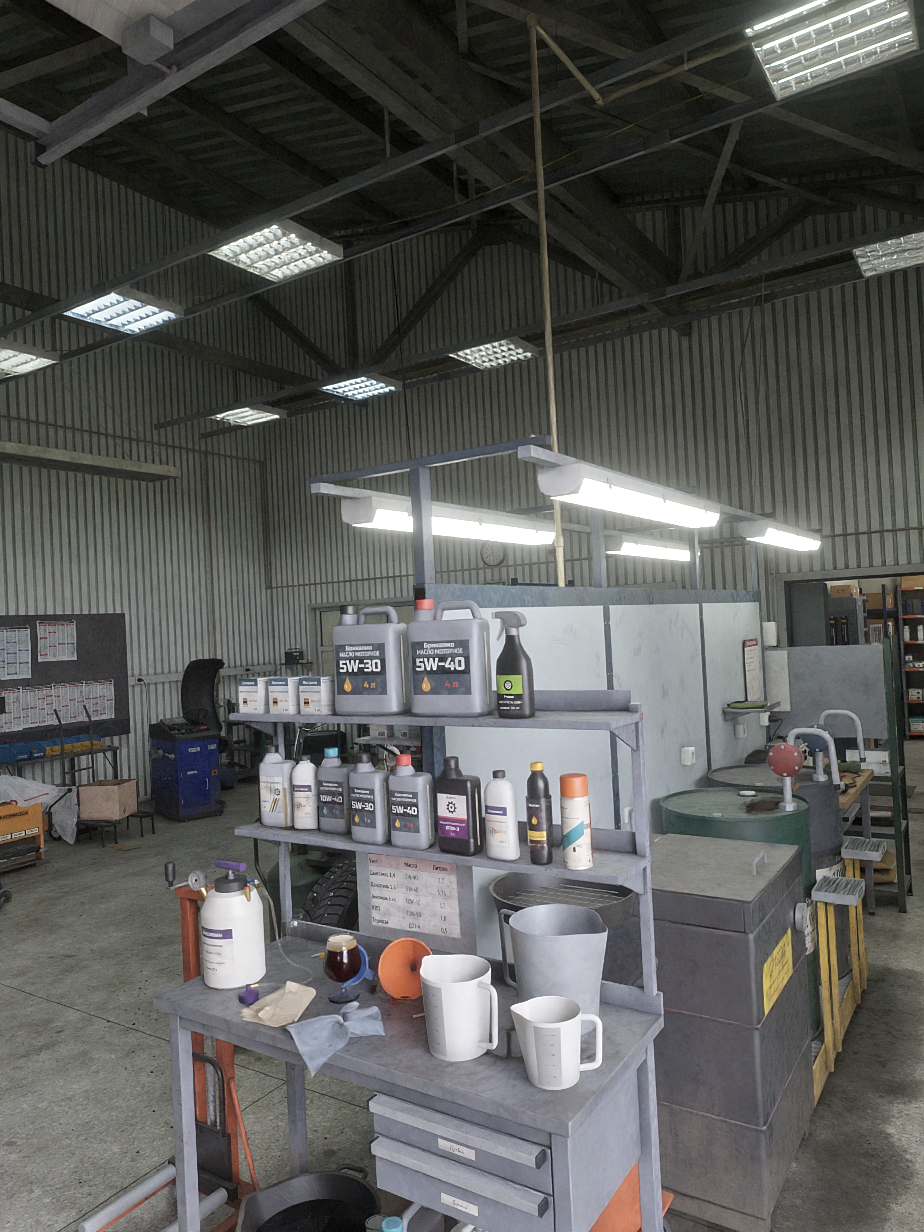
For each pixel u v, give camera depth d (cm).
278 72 670.0
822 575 772.6
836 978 337.5
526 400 936.9
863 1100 313.8
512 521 342.6
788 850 294.1
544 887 260.1
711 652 449.2
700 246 830.1
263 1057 368.5
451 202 950.1
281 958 242.8
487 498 966.2
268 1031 198.6
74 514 919.5
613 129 734.3
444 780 207.1
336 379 814.5
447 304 991.7
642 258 727.0
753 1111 244.9
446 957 194.6
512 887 256.5
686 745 409.1
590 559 899.8
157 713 995.6
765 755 458.3
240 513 1117.2
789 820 325.7
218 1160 262.6
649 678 373.4
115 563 958.2
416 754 552.6
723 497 821.4
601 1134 177.6
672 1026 257.6
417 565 238.1
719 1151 250.4
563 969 187.0
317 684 228.6
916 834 669.2
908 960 434.5
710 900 250.8
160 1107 333.2
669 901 257.5
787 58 380.7
